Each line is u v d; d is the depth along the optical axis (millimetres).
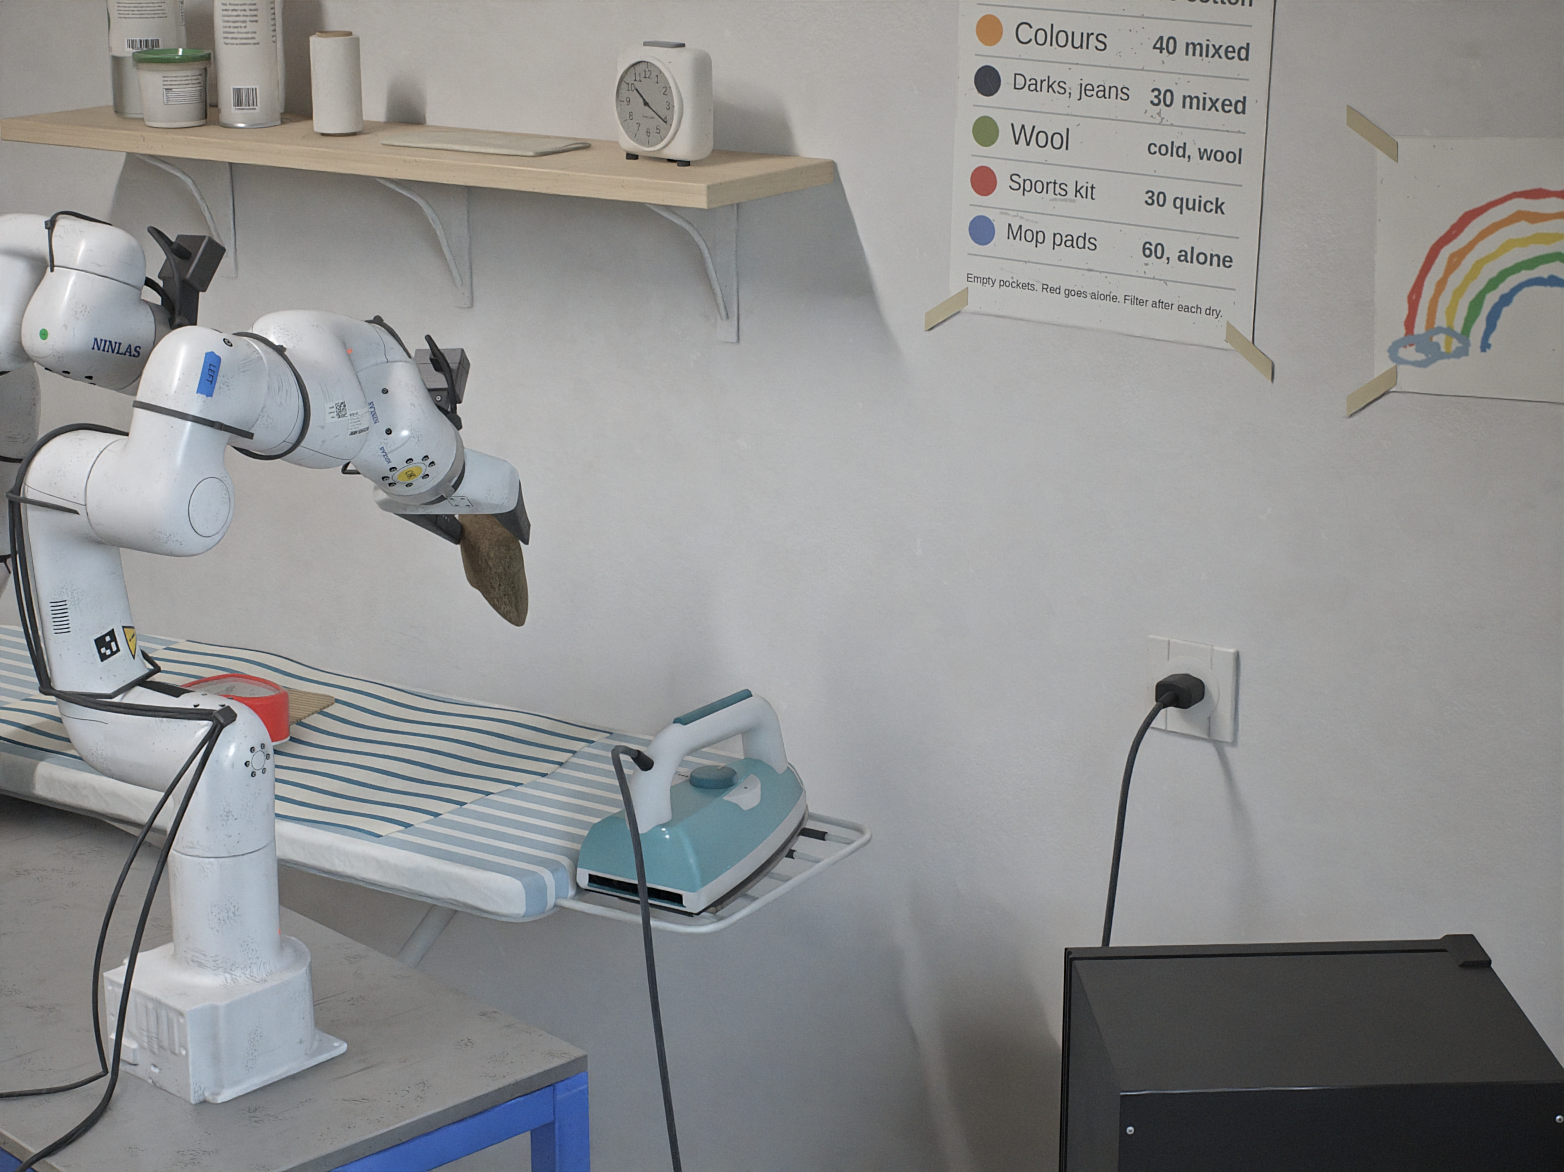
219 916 2151
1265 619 2520
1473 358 2356
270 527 3190
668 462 2854
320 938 2438
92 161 3219
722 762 2690
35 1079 2176
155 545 2055
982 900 2758
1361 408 2424
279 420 2111
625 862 2395
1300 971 2071
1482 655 2412
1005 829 2725
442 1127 2137
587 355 2882
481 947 3151
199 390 2044
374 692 2891
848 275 2685
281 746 2735
